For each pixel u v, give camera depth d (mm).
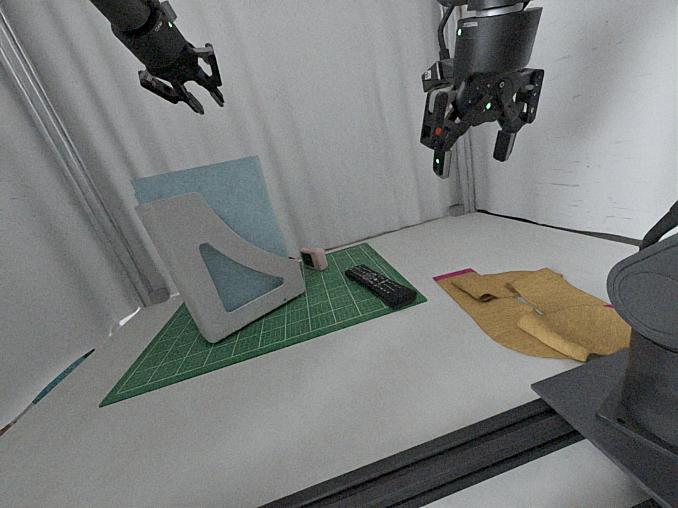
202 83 465
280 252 648
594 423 224
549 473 230
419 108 894
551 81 607
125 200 806
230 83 769
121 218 828
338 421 323
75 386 527
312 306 597
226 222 560
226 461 309
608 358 276
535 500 216
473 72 276
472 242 725
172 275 487
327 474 271
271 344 498
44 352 569
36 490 332
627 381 219
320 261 765
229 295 580
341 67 817
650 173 497
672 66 432
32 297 576
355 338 462
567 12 539
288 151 861
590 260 514
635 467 193
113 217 795
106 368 563
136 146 780
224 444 330
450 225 900
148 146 784
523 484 227
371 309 529
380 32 806
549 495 217
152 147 784
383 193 958
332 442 300
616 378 255
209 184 532
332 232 959
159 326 696
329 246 976
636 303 180
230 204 562
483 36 255
